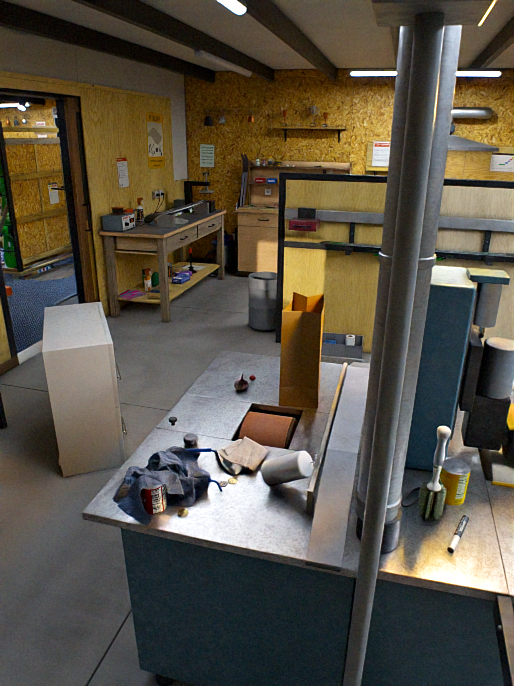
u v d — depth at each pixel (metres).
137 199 5.510
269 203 6.950
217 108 6.690
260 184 6.889
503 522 1.272
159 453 1.414
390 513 1.141
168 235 4.907
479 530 1.246
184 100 6.763
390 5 0.498
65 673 1.754
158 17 3.365
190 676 1.616
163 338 4.766
